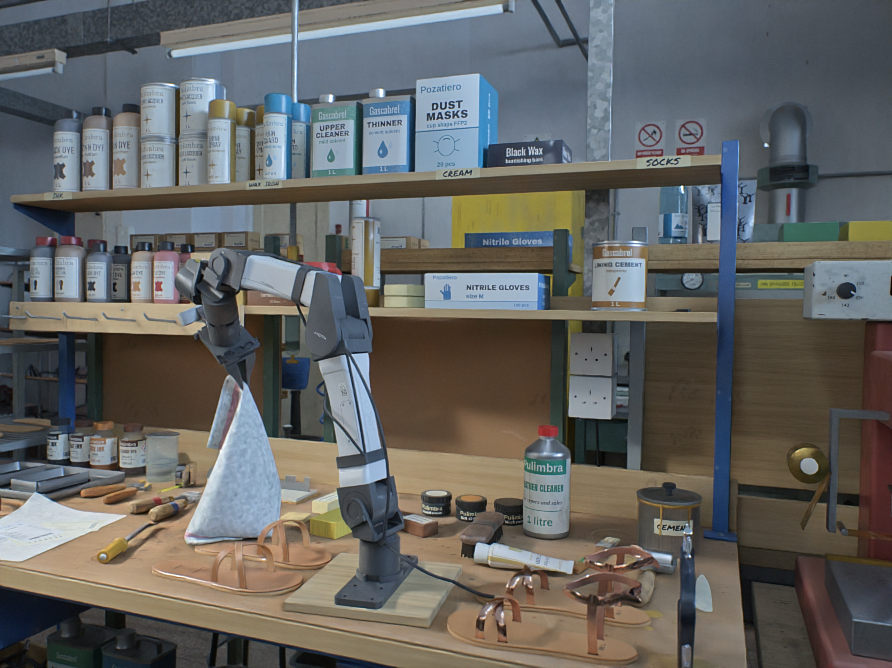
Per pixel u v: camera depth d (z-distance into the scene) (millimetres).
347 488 1078
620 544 1331
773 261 1467
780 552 1431
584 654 883
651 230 3755
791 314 1458
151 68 4534
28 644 2294
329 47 4396
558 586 1122
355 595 1012
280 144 1592
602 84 1513
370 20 2761
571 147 3892
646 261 1387
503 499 1477
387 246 1796
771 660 1101
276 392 1878
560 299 1523
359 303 1130
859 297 1205
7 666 2205
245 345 1304
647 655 900
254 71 4590
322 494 1656
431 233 6509
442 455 1639
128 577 1132
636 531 1411
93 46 3248
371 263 1594
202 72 4510
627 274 1364
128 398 2070
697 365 1523
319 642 974
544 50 3931
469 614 995
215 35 2968
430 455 1649
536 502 1353
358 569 1089
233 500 1301
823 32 3455
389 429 1780
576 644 910
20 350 1934
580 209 3591
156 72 4521
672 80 3702
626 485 1496
